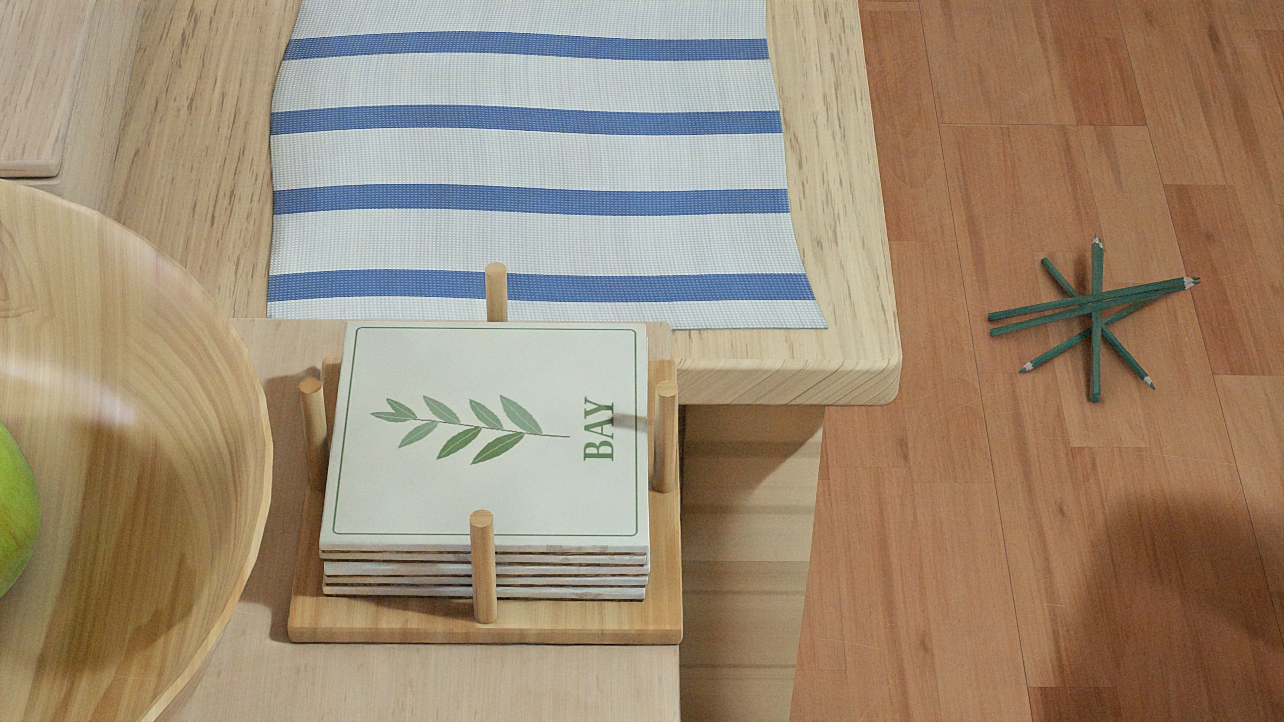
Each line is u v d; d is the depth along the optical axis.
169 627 0.653
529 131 0.936
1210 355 1.935
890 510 1.802
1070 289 1.973
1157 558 1.772
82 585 0.681
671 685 0.685
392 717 0.675
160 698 0.570
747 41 0.982
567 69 0.966
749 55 0.975
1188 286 1.920
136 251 0.693
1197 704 1.672
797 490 0.922
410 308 0.858
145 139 0.928
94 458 0.704
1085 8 2.288
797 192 0.912
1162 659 1.701
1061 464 1.841
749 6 1.000
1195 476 1.834
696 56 0.974
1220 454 1.852
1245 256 2.026
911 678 1.684
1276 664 1.700
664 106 0.949
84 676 0.655
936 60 2.222
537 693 0.682
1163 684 1.684
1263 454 1.853
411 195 0.906
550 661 0.691
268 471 0.626
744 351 0.847
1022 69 2.214
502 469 0.701
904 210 2.061
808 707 1.663
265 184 0.909
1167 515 1.804
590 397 0.724
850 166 0.925
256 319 0.795
